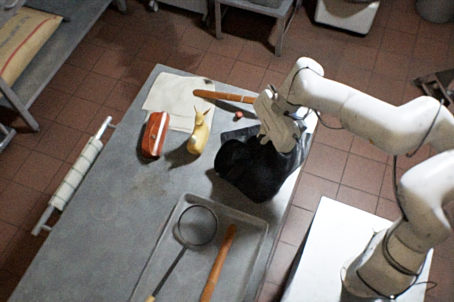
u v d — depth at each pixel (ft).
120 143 4.258
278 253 6.304
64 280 3.574
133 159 4.162
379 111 2.570
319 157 7.125
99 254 3.683
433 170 2.380
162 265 3.622
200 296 3.486
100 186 4.017
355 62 8.179
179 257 3.600
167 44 8.507
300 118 3.456
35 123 7.316
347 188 6.824
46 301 3.489
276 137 3.576
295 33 8.601
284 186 3.984
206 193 3.962
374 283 2.927
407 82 7.906
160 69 4.745
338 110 3.294
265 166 3.892
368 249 3.231
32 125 7.258
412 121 2.444
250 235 3.743
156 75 4.702
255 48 8.411
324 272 4.044
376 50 8.327
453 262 6.188
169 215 3.857
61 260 3.662
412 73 8.014
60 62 7.463
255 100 3.896
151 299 3.409
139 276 3.580
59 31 7.828
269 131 3.667
